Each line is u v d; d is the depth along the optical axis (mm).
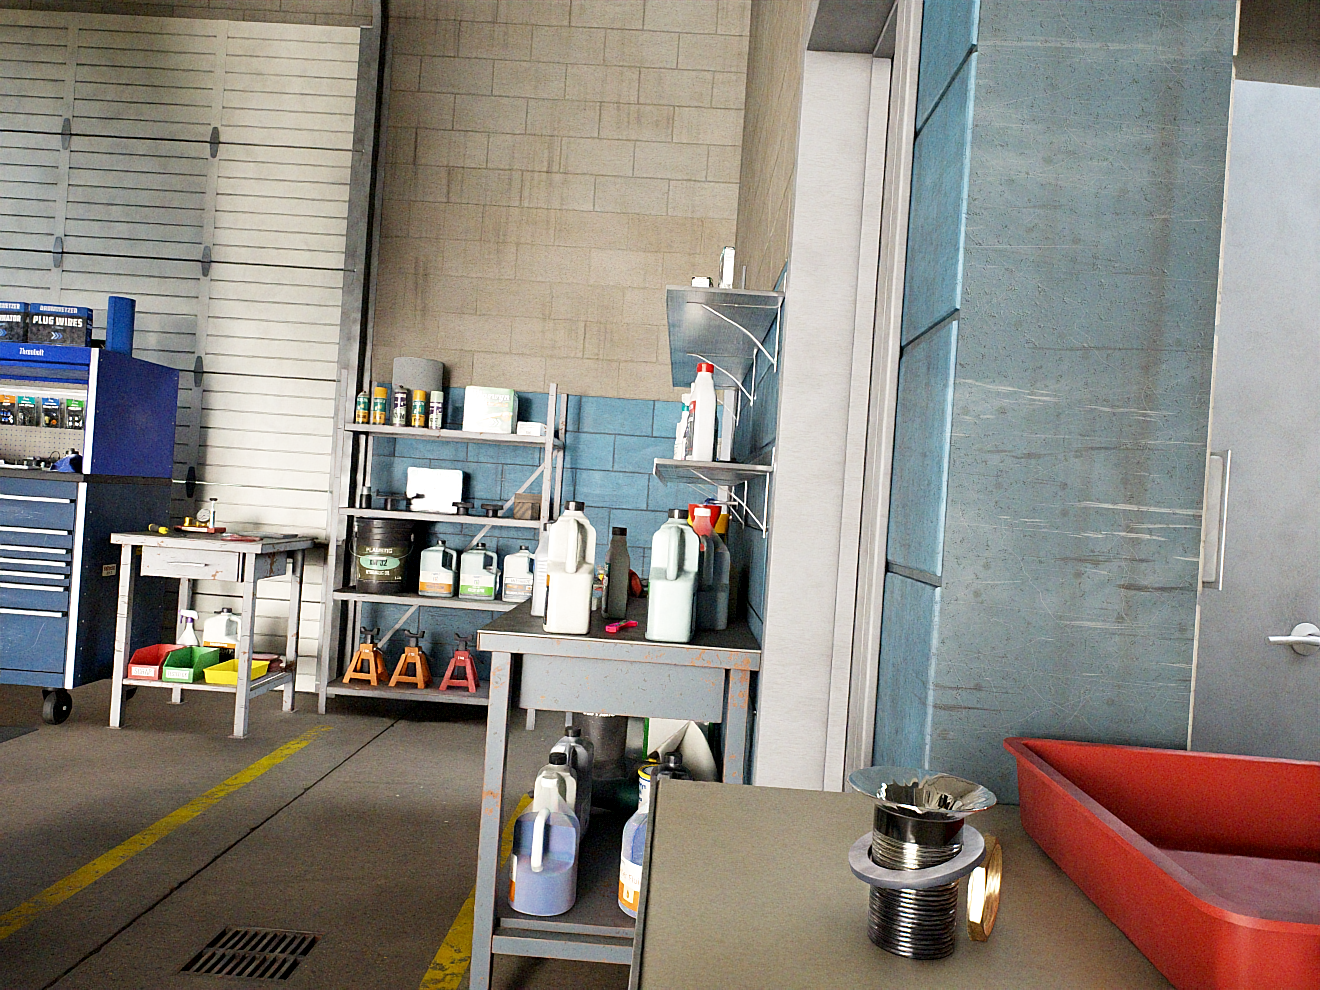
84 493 4156
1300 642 1810
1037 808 608
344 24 5261
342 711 4865
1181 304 710
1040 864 585
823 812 658
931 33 853
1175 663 709
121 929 2422
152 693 4974
